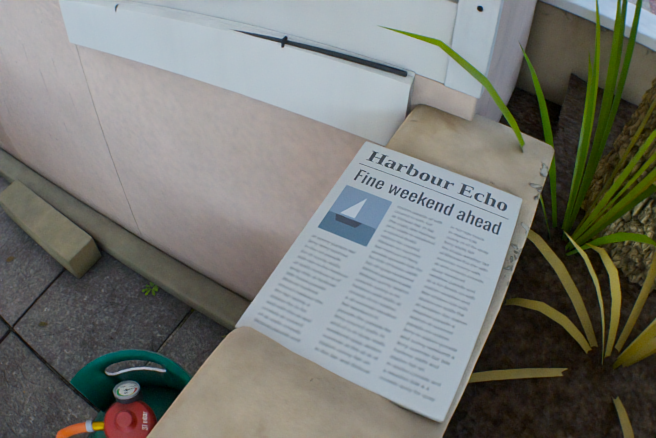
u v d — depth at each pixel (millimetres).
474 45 527
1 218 1614
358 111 683
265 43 683
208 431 342
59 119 1267
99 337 1323
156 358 690
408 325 416
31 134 1481
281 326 415
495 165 560
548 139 654
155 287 1439
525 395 526
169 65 825
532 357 561
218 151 954
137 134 1079
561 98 1057
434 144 580
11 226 1589
